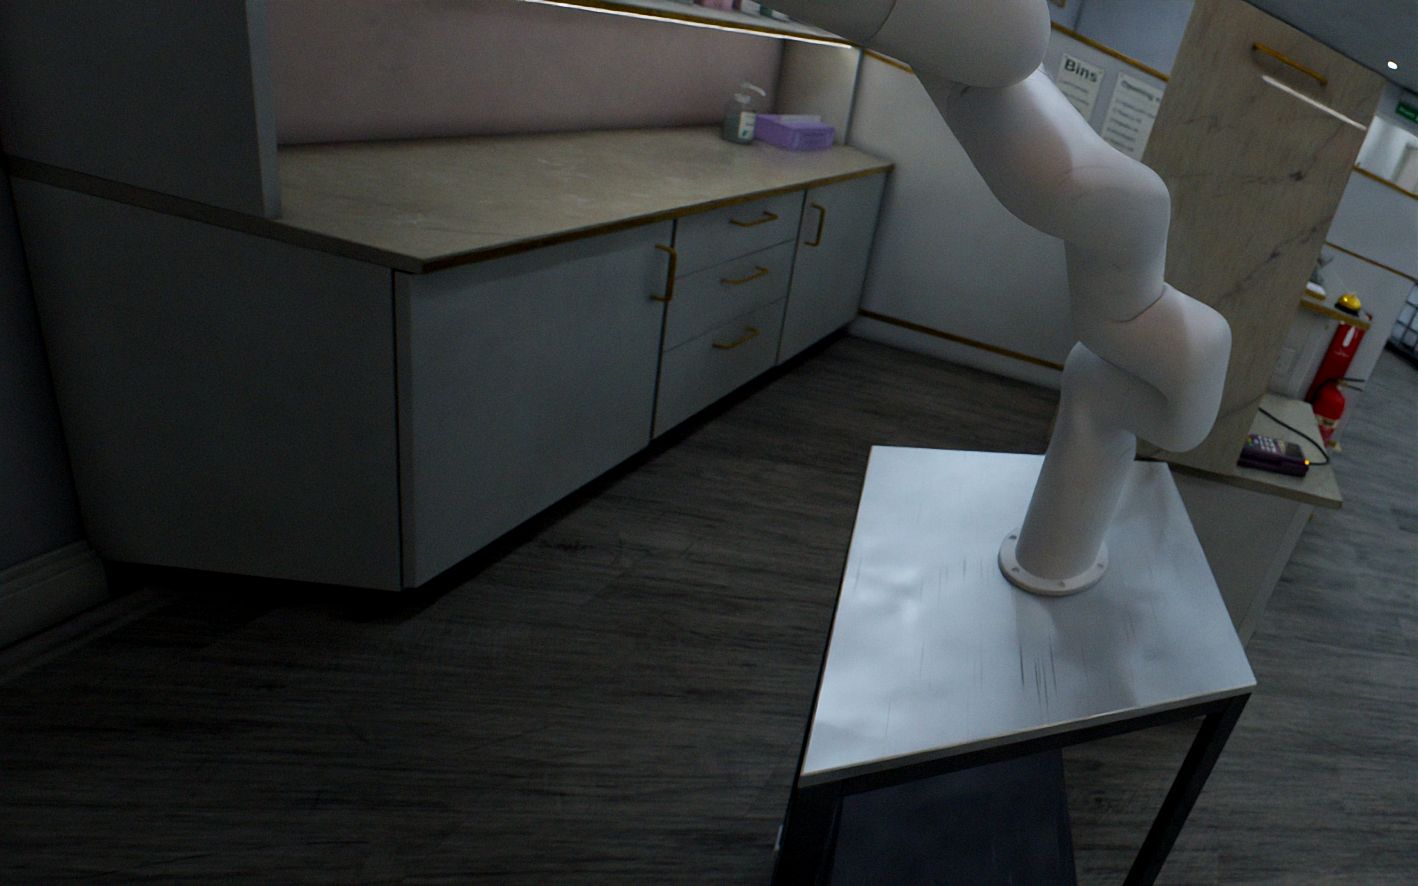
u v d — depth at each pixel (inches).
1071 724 22.76
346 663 39.87
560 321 45.72
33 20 28.53
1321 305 67.40
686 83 66.55
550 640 45.46
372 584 41.27
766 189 62.48
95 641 36.26
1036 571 27.30
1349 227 107.45
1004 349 101.86
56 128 30.01
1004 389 100.11
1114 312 21.09
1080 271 19.86
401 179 40.41
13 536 34.15
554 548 51.07
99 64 29.52
